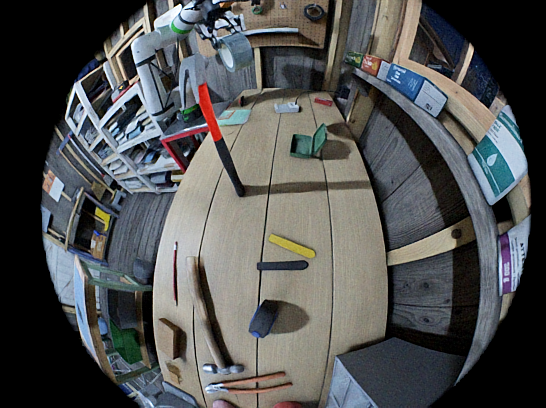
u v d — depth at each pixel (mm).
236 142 465
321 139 390
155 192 1348
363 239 313
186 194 362
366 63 178
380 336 191
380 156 434
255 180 385
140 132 583
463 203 116
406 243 294
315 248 304
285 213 341
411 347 93
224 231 316
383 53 185
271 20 303
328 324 223
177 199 353
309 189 375
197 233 310
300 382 144
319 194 368
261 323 177
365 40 263
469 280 67
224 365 149
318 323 226
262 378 143
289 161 420
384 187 421
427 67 90
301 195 365
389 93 139
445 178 165
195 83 83
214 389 100
